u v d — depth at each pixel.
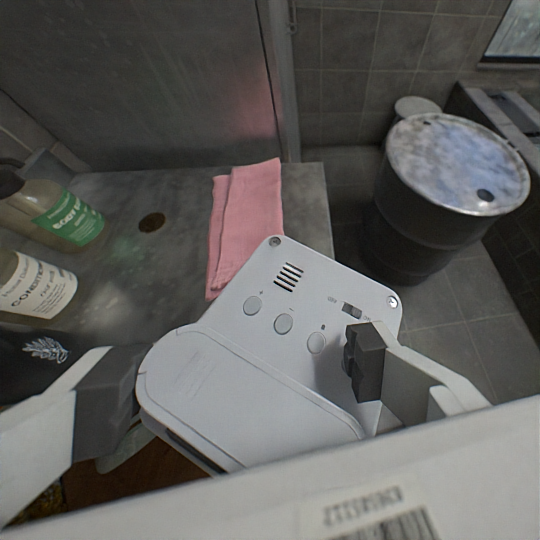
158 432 0.079
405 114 1.388
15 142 0.385
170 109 0.436
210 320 0.102
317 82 1.410
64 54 0.346
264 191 0.467
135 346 0.068
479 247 1.385
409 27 1.243
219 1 0.323
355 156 1.785
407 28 1.246
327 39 1.232
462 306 1.170
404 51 1.339
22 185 0.294
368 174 1.679
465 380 0.065
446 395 0.060
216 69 0.392
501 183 0.735
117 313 0.329
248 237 0.403
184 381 0.065
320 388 0.093
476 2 1.196
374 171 1.703
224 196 0.457
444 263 1.033
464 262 1.318
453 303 1.176
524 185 0.714
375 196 0.919
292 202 0.469
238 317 0.105
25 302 0.272
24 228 0.377
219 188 0.469
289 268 0.124
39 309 0.287
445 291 1.209
